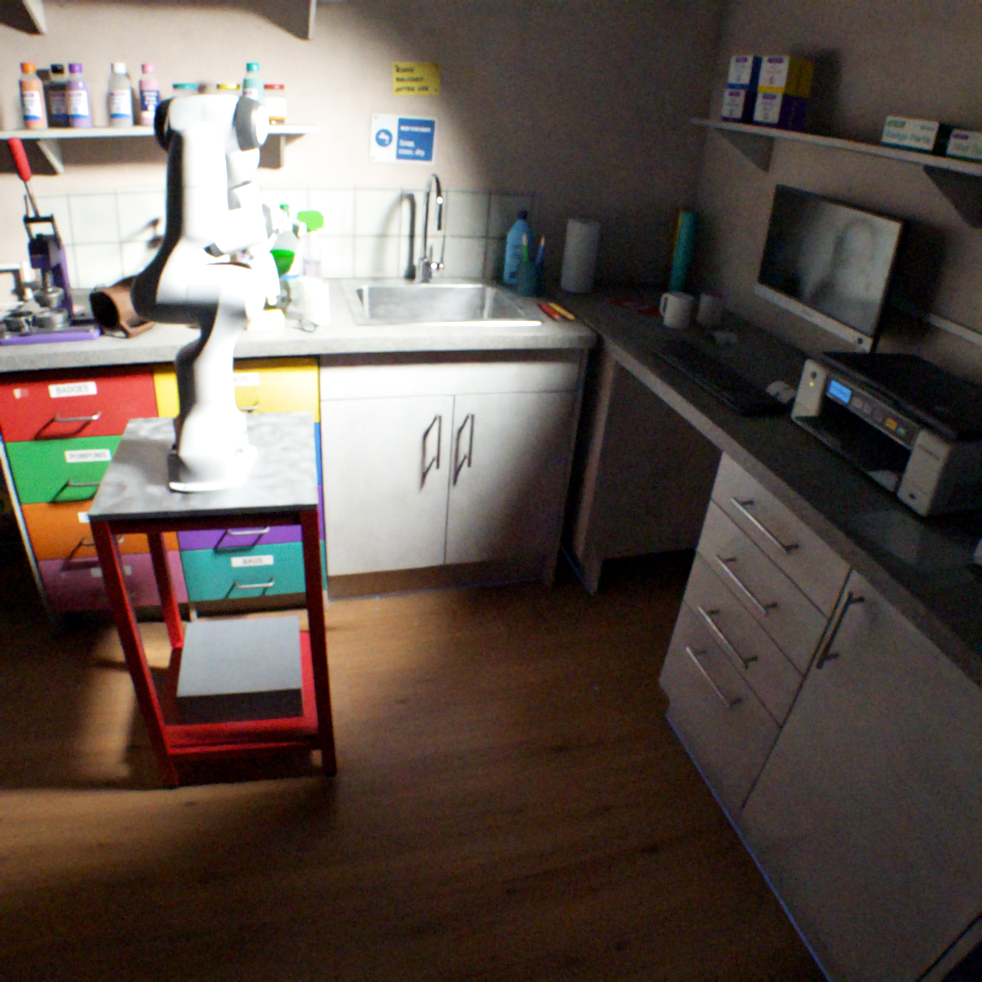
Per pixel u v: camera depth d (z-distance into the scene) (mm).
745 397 1570
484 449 2067
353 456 1956
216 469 1281
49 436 1662
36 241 1511
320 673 1486
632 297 2363
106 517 1187
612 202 2404
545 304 2170
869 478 1306
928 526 1158
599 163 2321
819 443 1431
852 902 1127
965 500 1184
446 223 2274
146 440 1433
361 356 1823
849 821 1145
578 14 2051
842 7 1669
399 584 2300
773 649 1366
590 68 2150
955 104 1396
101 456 1732
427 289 2252
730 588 1508
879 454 1265
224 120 1162
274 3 1806
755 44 2034
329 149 2061
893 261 1466
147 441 1429
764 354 1948
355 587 2256
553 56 2100
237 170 1360
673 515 2330
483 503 2159
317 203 2124
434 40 1983
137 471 1319
